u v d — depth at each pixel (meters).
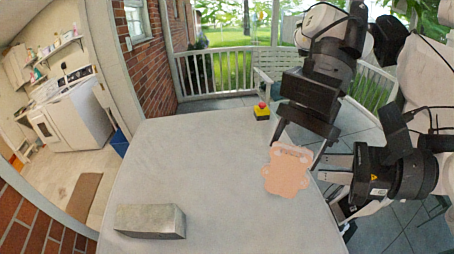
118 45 0.760
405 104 0.207
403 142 0.098
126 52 0.889
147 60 1.285
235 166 0.525
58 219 0.222
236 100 2.490
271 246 0.303
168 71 2.029
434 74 0.102
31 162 1.211
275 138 0.267
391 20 0.198
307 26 0.225
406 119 0.108
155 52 1.506
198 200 0.423
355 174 0.164
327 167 1.334
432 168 0.075
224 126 0.710
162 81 1.736
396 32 0.191
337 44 0.173
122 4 0.729
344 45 0.159
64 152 1.541
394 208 0.768
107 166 1.418
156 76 1.531
